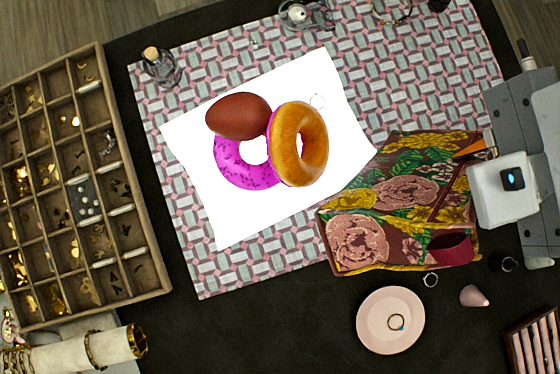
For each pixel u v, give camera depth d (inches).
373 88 24.69
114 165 23.39
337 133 24.56
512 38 60.94
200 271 24.27
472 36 24.85
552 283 24.34
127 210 23.34
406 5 24.90
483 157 16.51
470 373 24.12
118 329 19.39
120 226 24.20
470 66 24.77
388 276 24.35
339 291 24.31
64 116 24.43
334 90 24.65
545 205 12.09
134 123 24.63
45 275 24.07
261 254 24.32
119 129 23.53
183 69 24.70
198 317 24.23
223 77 24.68
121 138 23.45
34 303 23.97
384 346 23.77
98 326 23.62
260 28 24.80
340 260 16.00
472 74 24.76
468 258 12.54
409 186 15.51
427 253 13.90
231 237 24.33
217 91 24.65
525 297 24.31
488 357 24.16
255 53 24.74
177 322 24.21
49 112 23.81
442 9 24.25
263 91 24.64
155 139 24.54
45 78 24.27
